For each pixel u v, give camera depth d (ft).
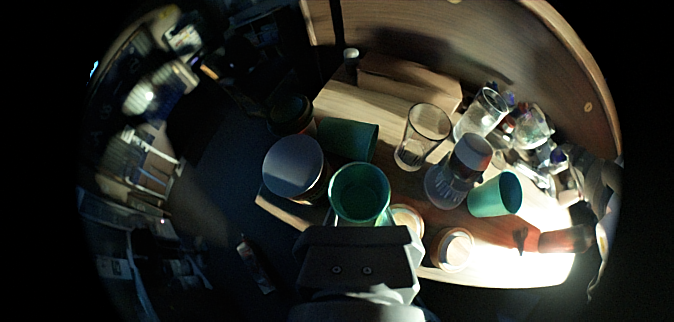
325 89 1.264
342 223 0.859
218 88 5.541
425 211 0.835
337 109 1.160
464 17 0.559
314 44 1.383
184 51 2.701
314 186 0.641
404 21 0.852
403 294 0.247
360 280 0.266
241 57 3.478
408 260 0.308
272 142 4.553
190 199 4.143
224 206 3.919
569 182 0.534
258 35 3.819
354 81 1.272
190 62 3.319
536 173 0.686
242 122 5.113
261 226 3.629
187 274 2.694
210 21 3.228
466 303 2.305
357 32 1.119
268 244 3.443
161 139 3.812
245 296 2.857
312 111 0.774
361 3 0.809
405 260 0.309
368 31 1.073
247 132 4.868
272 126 0.719
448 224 0.788
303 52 5.147
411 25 0.862
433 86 0.920
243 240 3.129
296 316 0.170
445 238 0.710
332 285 0.247
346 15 0.964
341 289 0.233
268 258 3.303
